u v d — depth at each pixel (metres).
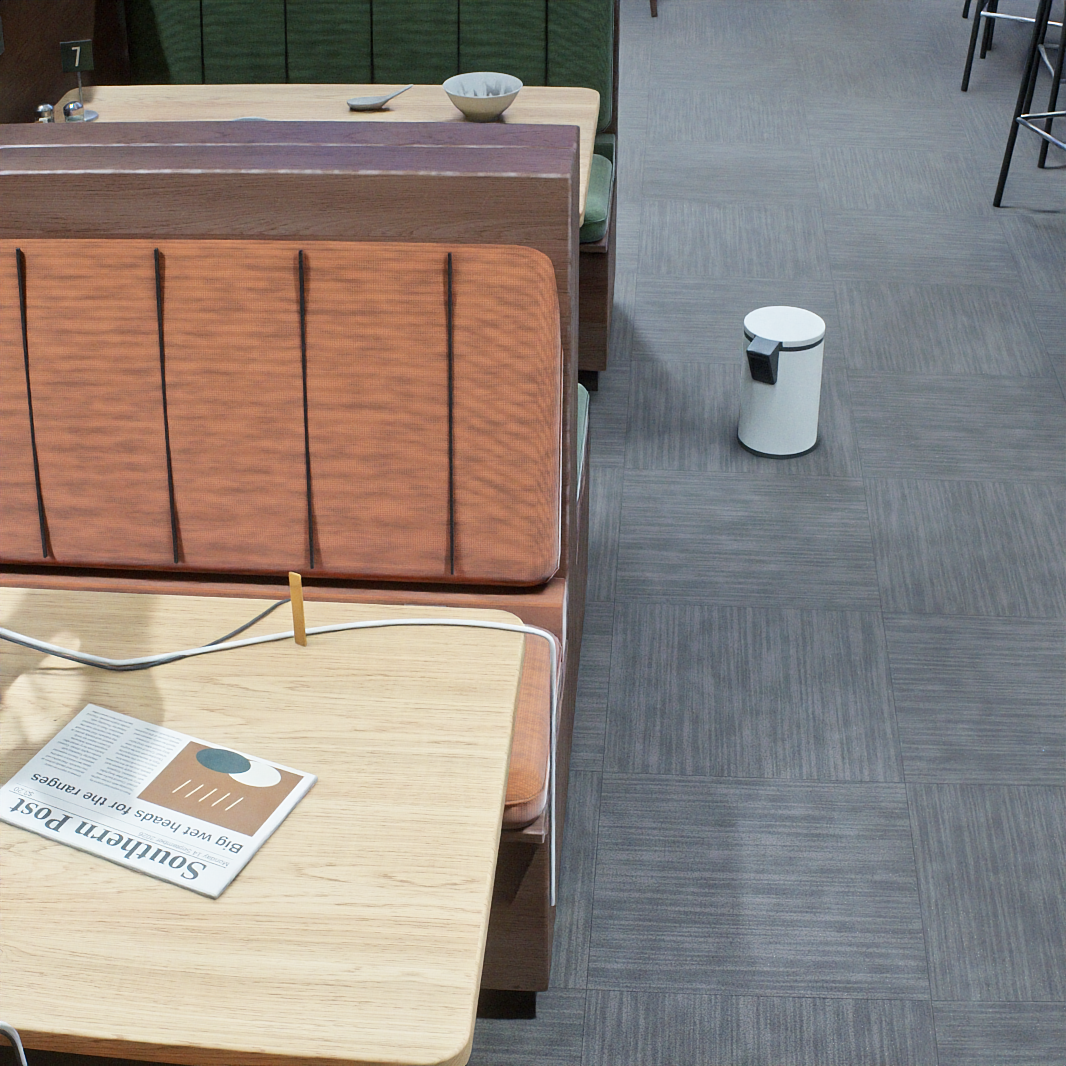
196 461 2.609
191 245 2.496
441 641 2.119
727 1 6.971
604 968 2.703
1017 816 2.981
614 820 2.987
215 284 2.510
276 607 2.176
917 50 6.476
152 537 2.668
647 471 3.929
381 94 3.741
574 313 2.602
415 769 1.925
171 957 1.687
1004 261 4.879
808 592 3.542
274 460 2.599
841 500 3.829
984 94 6.071
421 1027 1.617
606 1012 2.627
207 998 1.643
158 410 2.581
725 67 6.262
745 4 6.939
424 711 2.009
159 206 2.472
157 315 2.529
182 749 1.939
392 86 3.784
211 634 2.130
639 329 4.508
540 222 2.448
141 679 2.055
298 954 1.693
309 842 1.827
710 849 2.926
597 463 3.958
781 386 3.887
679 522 3.757
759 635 3.423
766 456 3.976
